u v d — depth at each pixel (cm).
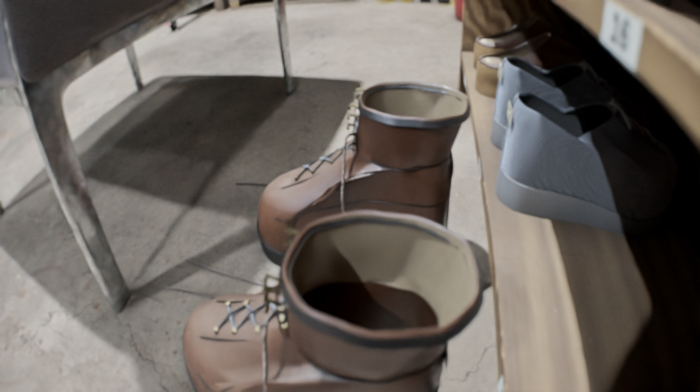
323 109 85.2
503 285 31.6
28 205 64.7
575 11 15.4
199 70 118.3
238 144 75.8
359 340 18.2
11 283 46.0
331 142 73.4
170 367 37.5
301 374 23.1
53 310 42.6
